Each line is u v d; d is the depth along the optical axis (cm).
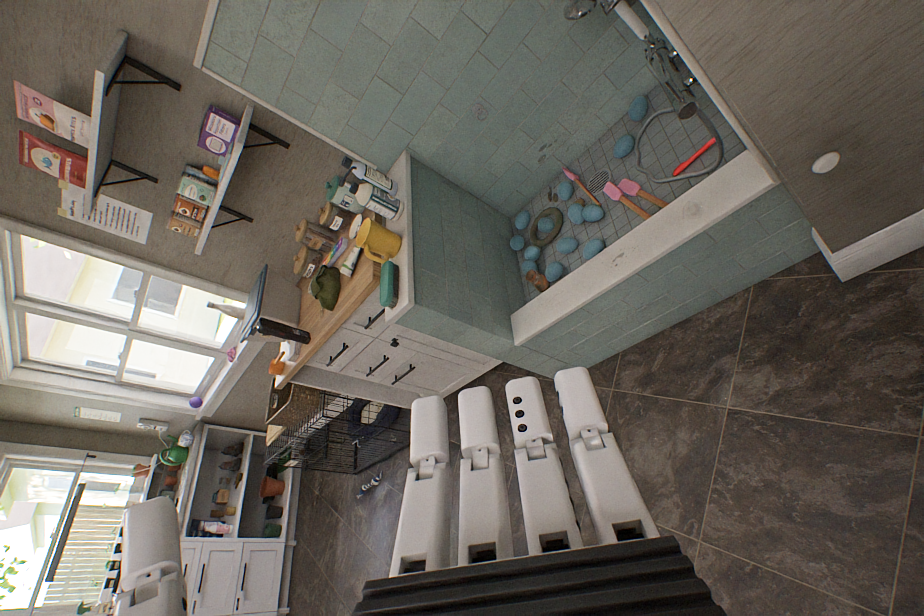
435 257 146.3
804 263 126.4
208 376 312.3
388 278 132.3
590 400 16.0
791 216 110.9
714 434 133.6
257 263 207.0
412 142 158.4
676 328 152.0
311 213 183.9
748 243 118.6
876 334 109.9
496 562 10.0
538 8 125.4
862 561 101.5
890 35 65.3
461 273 152.1
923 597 93.0
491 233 177.5
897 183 91.0
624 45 135.8
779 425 121.1
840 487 107.8
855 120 77.3
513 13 126.0
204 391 333.6
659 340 155.8
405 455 268.9
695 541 130.1
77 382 299.3
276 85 137.8
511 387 17.3
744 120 75.6
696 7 60.1
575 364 173.3
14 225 175.1
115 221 179.1
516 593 9.0
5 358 259.0
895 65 69.3
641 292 134.4
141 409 332.9
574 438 16.0
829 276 120.8
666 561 8.9
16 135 145.8
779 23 62.7
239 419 364.1
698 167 127.3
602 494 12.7
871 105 75.0
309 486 377.6
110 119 135.5
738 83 69.8
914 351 103.7
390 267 134.4
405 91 142.6
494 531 12.5
